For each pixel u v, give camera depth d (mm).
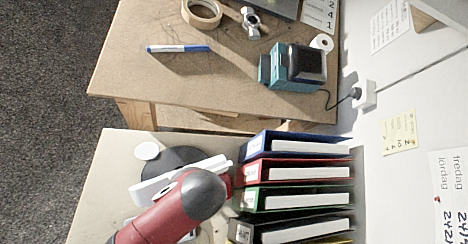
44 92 1110
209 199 505
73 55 1196
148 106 747
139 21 682
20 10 1130
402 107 722
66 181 1081
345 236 828
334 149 780
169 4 737
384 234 687
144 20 689
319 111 950
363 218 771
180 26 739
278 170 661
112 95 610
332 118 977
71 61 1186
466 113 554
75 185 1094
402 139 692
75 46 1208
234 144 873
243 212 835
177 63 710
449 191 550
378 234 706
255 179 645
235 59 811
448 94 602
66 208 1062
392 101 762
